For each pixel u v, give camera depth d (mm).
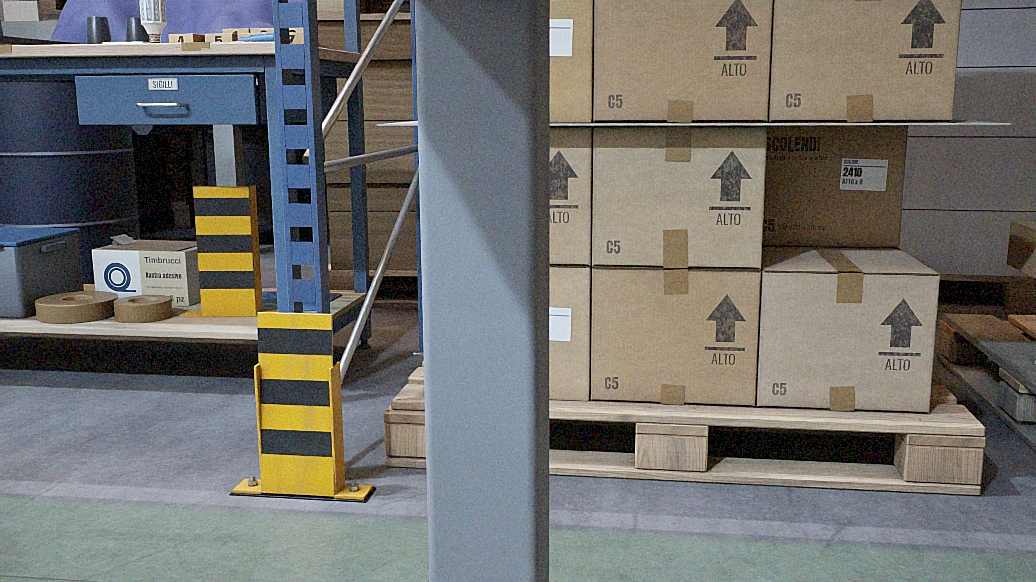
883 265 1997
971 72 3368
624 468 2008
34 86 3657
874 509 1855
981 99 3378
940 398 2071
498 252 322
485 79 312
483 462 338
